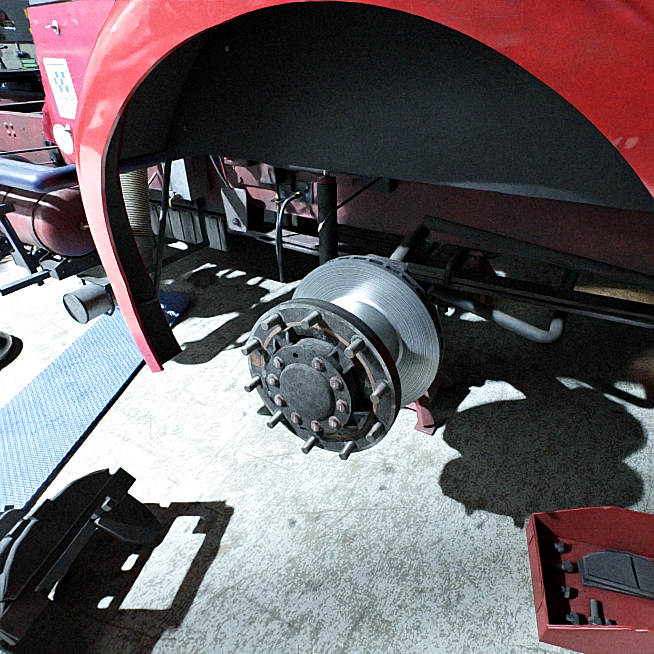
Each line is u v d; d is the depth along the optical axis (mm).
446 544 1244
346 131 954
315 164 1031
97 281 1671
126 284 1253
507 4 489
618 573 1141
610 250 1250
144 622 1077
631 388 1813
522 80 758
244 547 1238
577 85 494
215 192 1885
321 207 1433
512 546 1239
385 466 1477
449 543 1247
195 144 1180
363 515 1322
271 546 1241
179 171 1748
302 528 1287
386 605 1108
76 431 1592
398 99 870
